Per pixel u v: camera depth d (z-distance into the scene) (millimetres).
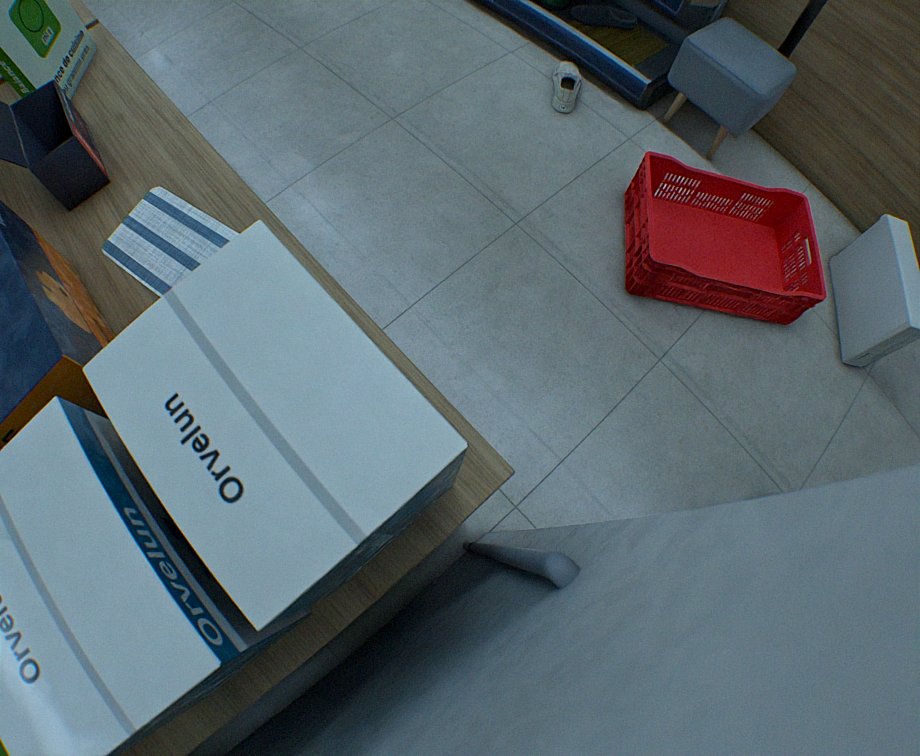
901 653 74
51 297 424
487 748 188
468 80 1780
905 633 77
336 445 308
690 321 1512
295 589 281
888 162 1406
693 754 98
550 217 1599
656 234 1584
